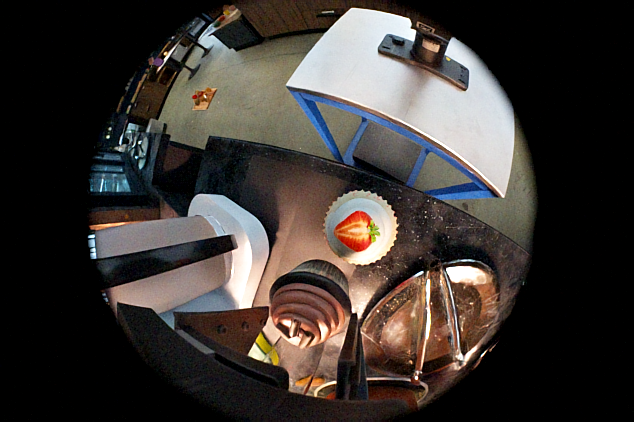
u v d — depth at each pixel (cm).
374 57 19.0
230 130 138.5
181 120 180.9
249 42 122.2
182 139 175.9
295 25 90.6
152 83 162.6
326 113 106.4
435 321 13.7
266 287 21.6
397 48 16.4
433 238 14.4
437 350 13.0
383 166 73.8
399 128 21.4
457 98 15.0
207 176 25.2
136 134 60.8
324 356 19.3
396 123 20.3
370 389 15.5
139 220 28.5
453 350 11.4
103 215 16.3
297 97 28.4
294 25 90.7
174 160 44.9
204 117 155.9
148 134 43.9
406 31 15.4
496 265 10.8
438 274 13.2
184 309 13.6
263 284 21.7
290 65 114.0
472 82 12.8
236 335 7.0
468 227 12.7
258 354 20.5
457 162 18.1
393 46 16.6
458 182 78.6
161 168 40.7
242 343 7.2
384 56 18.4
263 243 18.9
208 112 153.2
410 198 15.1
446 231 13.8
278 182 20.0
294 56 112.1
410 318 14.9
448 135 16.7
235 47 130.8
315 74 22.8
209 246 11.7
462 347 11.0
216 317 6.1
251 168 21.4
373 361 15.6
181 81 199.8
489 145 13.8
